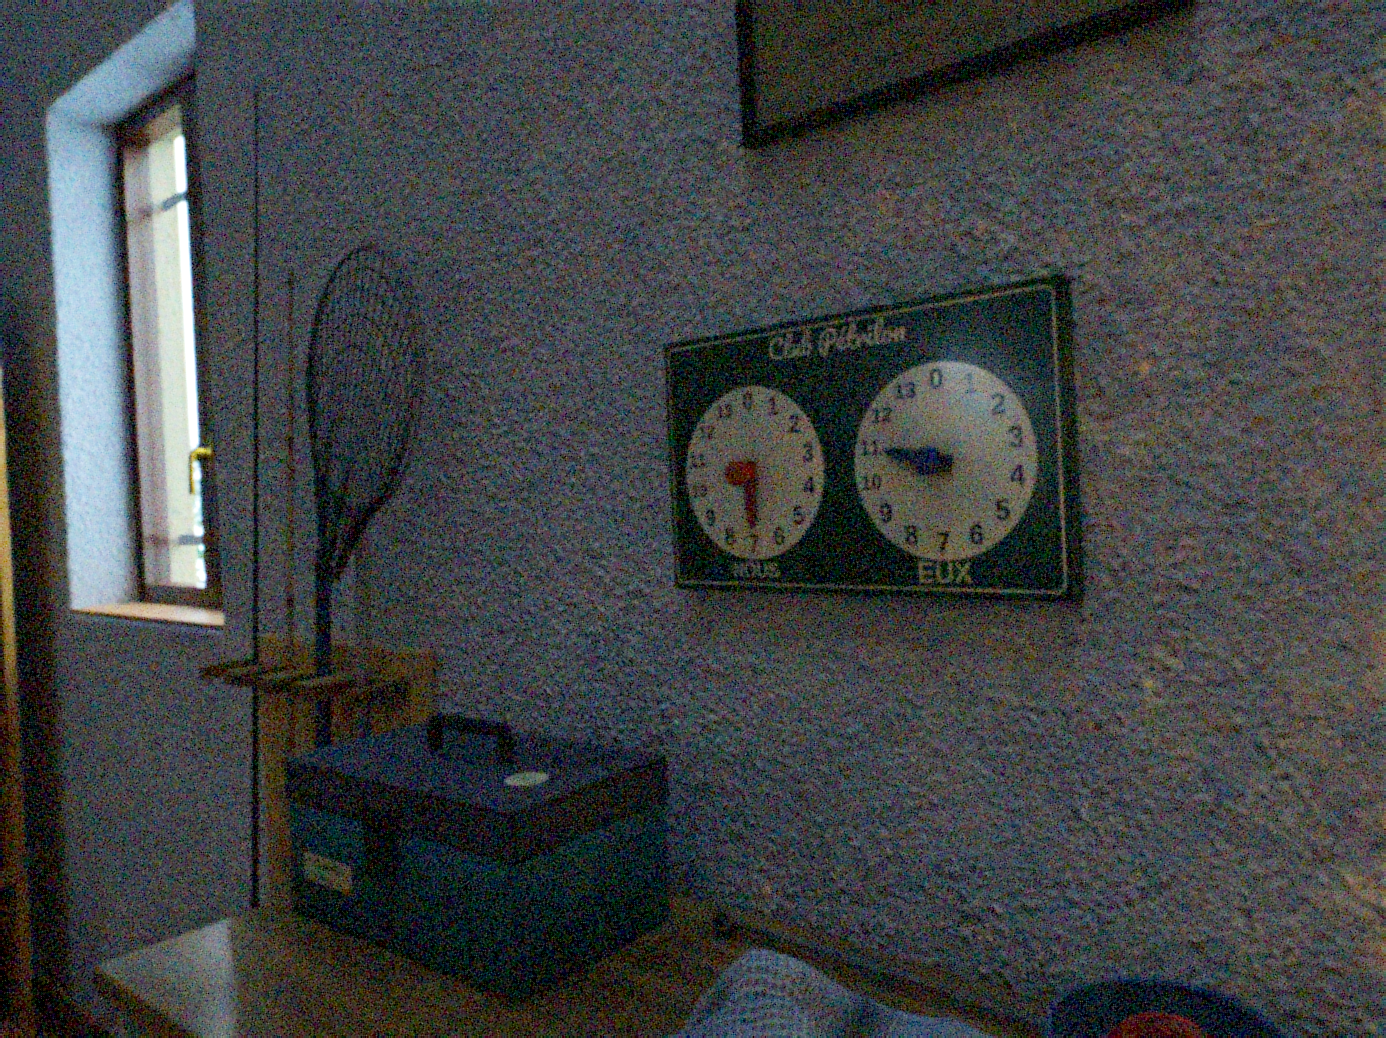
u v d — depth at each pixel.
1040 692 0.841
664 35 1.083
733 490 1.011
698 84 1.055
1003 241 0.846
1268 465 0.725
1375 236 0.678
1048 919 0.843
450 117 1.331
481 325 1.305
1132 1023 0.626
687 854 1.106
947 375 0.856
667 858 1.022
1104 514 0.801
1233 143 0.731
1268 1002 0.738
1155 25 0.763
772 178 0.998
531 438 1.249
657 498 1.115
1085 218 0.802
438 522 1.382
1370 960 0.696
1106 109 0.788
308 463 1.602
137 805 2.106
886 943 0.946
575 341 1.191
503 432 1.284
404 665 1.373
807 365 0.948
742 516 1.005
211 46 1.764
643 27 1.102
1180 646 0.768
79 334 2.361
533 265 1.235
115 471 2.413
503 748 1.009
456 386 1.344
